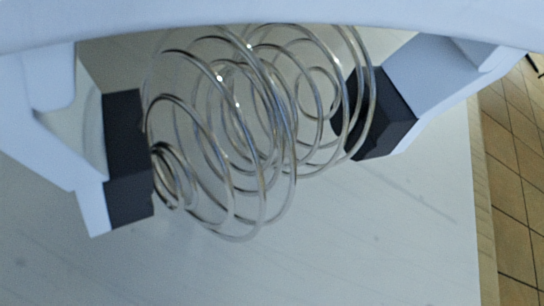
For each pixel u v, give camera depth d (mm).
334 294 92
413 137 98
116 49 68
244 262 78
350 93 89
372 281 103
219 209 79
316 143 77
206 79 90
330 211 104
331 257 97
